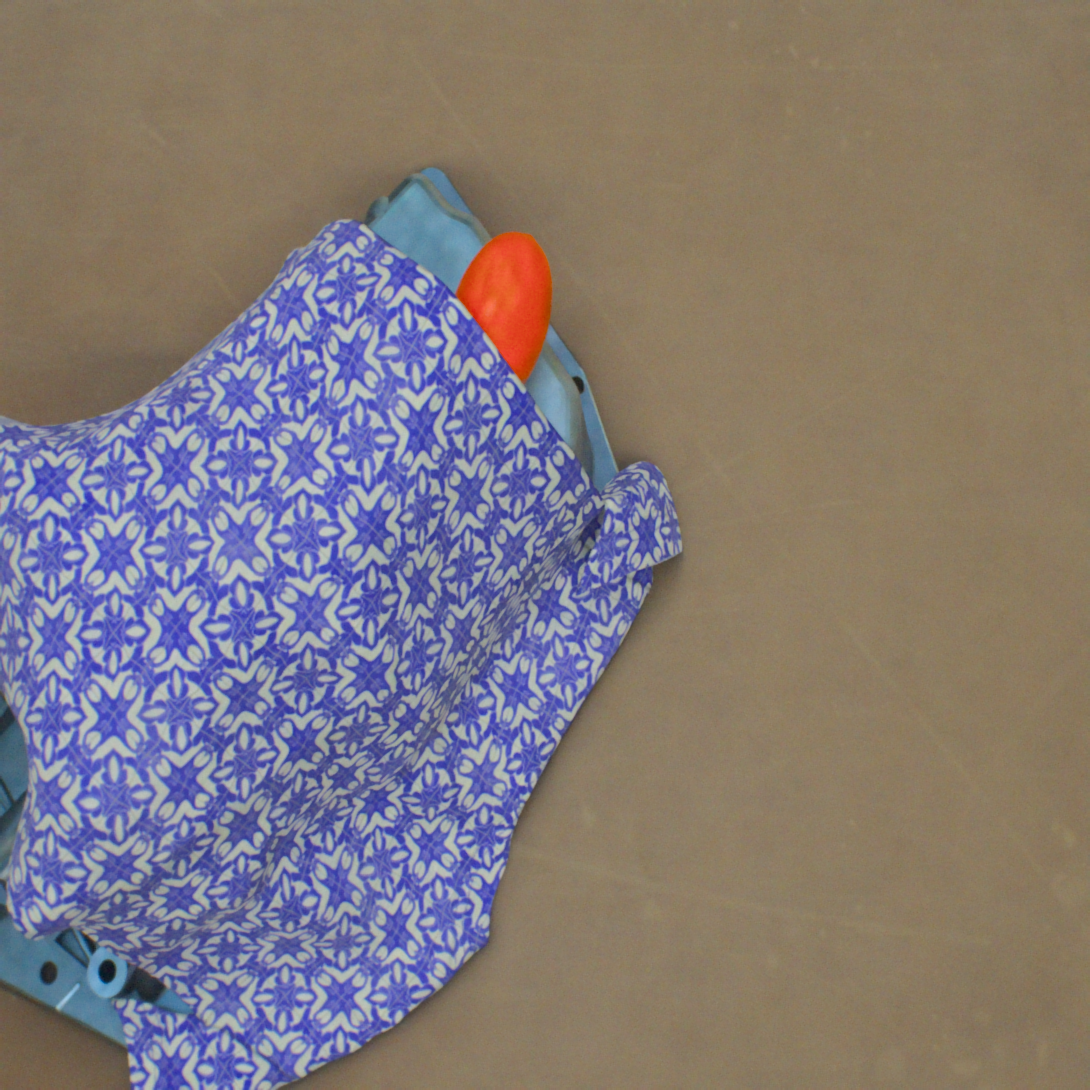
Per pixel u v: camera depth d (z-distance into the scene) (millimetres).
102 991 859
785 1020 897
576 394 845
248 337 798
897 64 1009
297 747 795
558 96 1003
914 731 929
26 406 962
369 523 766
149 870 774
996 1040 896
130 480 768
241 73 1004
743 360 971
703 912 908
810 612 941
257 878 819
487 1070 891
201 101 1000
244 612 749
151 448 771
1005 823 919
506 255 799
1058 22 1015
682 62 1008
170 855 776
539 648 910
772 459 959
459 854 902
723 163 995
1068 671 936
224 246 982
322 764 812
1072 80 1007
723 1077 891
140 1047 873
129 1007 870
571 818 918
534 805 919
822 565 947
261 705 774
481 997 898
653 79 1005
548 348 849
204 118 998
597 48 1009
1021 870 914
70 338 970
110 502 767
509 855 913
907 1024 897
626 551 890
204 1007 871
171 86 1002
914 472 958
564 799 920
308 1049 878
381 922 876
